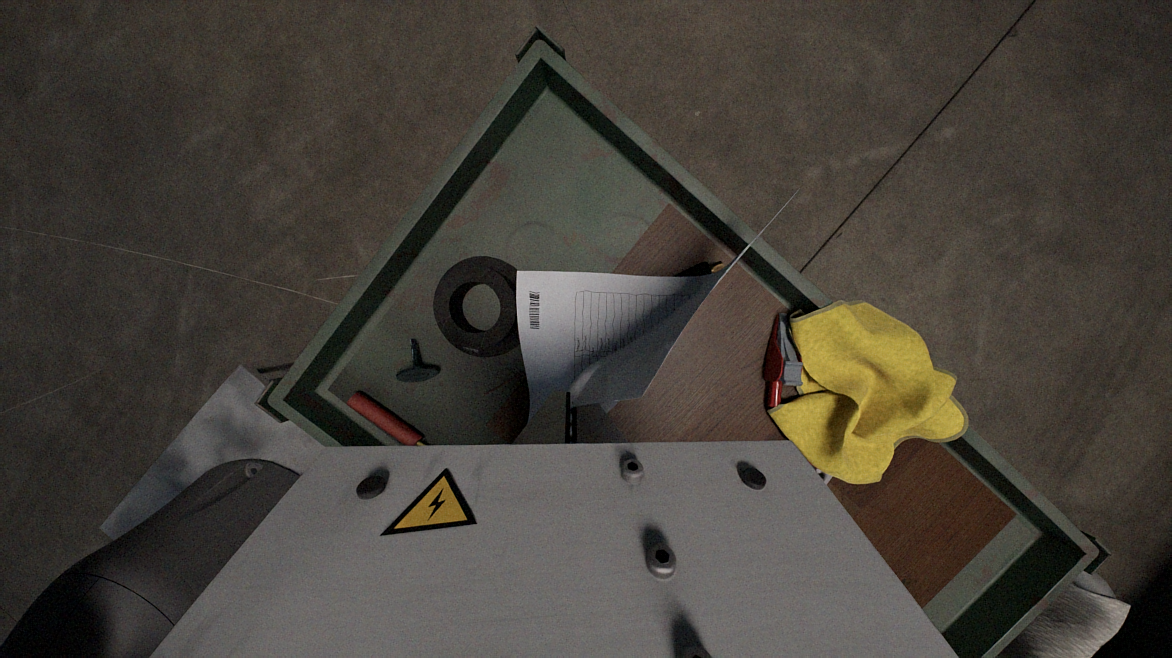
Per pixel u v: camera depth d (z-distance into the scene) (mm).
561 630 62
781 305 357
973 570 391
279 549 72
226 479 502
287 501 82
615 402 289
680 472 95
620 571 71
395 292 357
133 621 350
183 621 60
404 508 82
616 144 335
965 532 385
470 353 358
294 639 59
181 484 544
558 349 327
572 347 325
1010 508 382
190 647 57
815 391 365
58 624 328
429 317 359
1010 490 357
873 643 62
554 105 337
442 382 367
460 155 305
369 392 368
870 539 385
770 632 63
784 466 98
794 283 317
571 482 91
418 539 76
